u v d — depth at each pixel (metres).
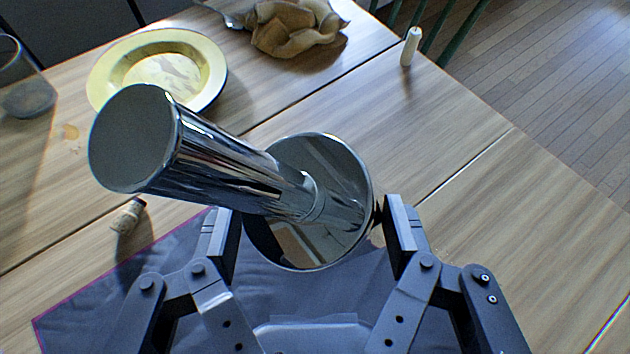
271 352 0.108
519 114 1.481
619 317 0.380
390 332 0.107
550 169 0.471
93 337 0.359
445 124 0.504
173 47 0.542
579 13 1.822
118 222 0.395
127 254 0.402
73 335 0.359
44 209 0.427
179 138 0.069
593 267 0.407
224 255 0.142
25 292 0.379
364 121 0.503
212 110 0.507
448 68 1.604
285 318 0.118
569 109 1.501
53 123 0.490
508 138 0.494
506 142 0.491
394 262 0.152
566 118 1.476
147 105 0.072
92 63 0.549
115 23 1.198
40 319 0.366
